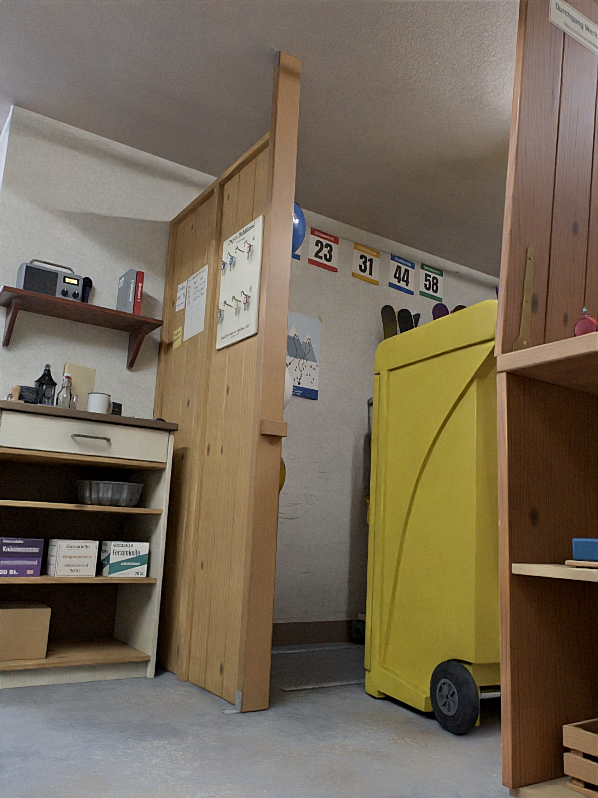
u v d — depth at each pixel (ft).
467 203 11.832
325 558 11.505
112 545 8.238
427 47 8.107
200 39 8.153
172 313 10.265
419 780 5.129
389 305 12.572
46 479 9.112
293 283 11.948
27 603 8.132
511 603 4.266
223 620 7.507
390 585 7.667
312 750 5.712
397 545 7.642
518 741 4.128
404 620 7.442
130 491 8.536
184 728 6.160
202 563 8.157
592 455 4.970
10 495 8.834
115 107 9.570
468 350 6.932
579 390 5.009
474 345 6.854
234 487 7.748
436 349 7.352
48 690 7.292
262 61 8.485
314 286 12.202
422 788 4.969
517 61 4.972
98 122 9.949
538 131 5.000
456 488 6.920
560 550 4.610
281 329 7.679
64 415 7.885
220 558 7.783
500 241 13.274
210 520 8.144
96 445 8.114
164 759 5.323
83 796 4.535
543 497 4.589
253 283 7.998
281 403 7.537
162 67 8.685
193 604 8.201
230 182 9.130
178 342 9.877
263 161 8.361
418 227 12.840
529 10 4.993
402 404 7.911
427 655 7.005
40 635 7.671
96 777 4.882
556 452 4.738
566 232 5.143
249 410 7.715
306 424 11.676
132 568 8.335
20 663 7.357
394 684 7.277
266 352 7.522
